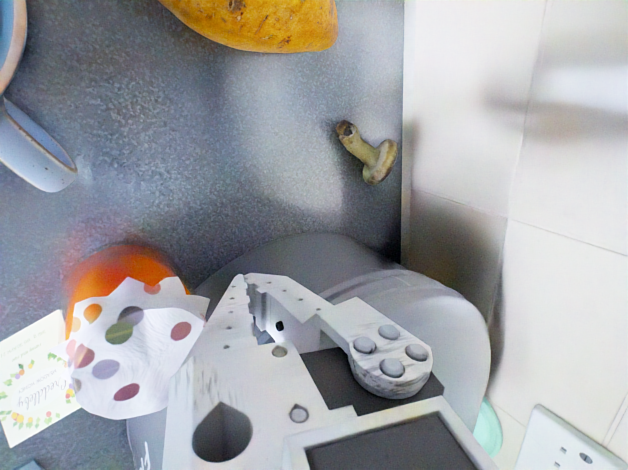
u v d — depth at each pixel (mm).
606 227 208
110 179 187
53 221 179
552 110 210
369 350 90
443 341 204
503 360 311
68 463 229
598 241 215
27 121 146
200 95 199
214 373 84
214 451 80
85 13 158
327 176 274
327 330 101
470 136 260
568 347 255
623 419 241
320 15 177
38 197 172
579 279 232
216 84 202
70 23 157
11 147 114
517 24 209
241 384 82
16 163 116
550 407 287
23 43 97
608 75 183
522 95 221
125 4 166
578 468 274
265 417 74
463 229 296
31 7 148
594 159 201
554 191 225
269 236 261
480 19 226
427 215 324
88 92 169
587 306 234
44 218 176
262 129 228
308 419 74
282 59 220
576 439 267
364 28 247
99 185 185
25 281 180
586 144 202
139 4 169
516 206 250
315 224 283
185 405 77
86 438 231
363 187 301
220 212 231
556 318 255
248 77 211
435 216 317
